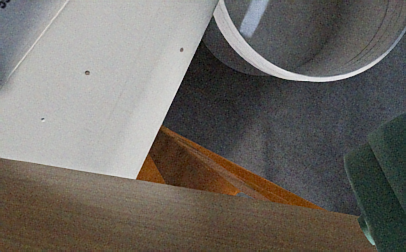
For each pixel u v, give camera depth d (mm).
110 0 182
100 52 183
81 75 182
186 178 314
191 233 77
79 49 181
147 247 73
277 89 965
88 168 185
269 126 968
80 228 78
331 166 997
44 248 72
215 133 951
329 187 1000
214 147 953
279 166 979
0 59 175
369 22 803
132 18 184
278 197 750
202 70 937
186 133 942
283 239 76
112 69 184
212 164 324
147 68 186
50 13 176
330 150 994
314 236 77
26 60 179
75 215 82
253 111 960
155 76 188
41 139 182
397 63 1003
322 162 993
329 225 81
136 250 72
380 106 1004
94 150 185
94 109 184
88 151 185
